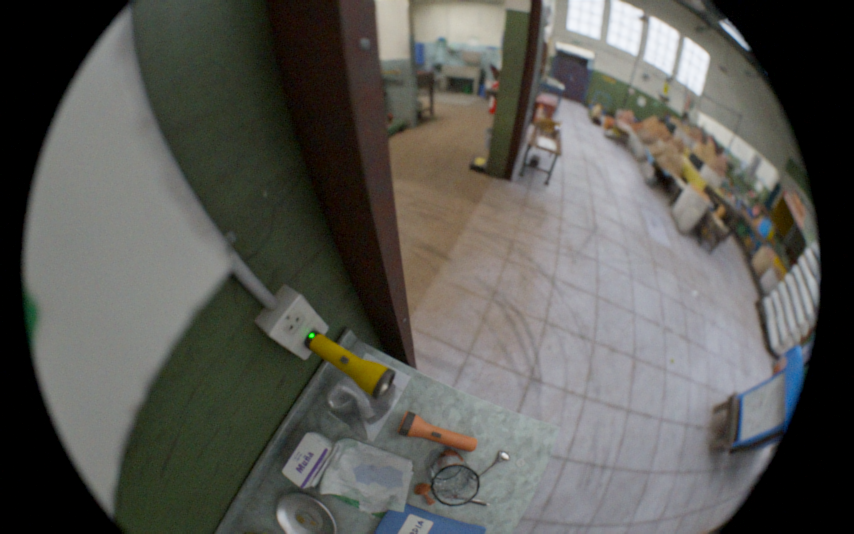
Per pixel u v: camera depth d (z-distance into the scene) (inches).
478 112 163.58
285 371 14.62
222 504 8.24
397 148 115.39
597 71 199.94
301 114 7.96
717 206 73.60
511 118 72.57
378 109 8.06
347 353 13.03
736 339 37.41
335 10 3.90
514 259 67.76
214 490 7.83
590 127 174.75
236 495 9.86
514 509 12.02
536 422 16.92
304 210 11.84
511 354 50.61
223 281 8.47
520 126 74.65
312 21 4.31
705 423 25.40
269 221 9.95
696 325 47.47
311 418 17.50
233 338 9.73
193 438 7.06
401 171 99.34
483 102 190.10
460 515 12.21
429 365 49.91
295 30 4.67
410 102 120.15
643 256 68.27
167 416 5.61
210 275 3.54
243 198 8.13
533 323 55.08
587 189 94.53
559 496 28.76
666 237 75.93
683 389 35.96
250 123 6.77
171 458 5.13
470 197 86.51
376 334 28.92
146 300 2.23
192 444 6.91
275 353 13.20
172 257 2.64
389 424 17.56
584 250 69.92
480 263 67.01
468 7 138.65
